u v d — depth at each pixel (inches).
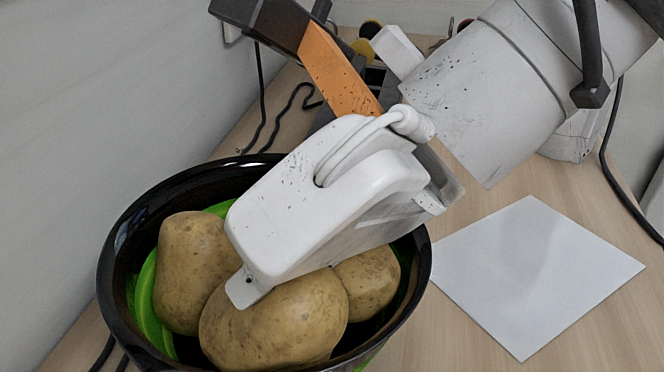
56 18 13.69
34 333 14.60
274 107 30.49
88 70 15.31
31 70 13.07
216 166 16.90
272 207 7.02
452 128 8.49
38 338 14.80
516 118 8.34
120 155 17.68
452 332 16.57
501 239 20.73
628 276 19.19
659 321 17.40
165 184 15.71
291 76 34.85
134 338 11.08
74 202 15.55
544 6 8.02
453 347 16.06
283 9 9.49
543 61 8.05
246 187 17.61
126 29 16.95
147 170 19.69
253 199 7.13
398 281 13.94
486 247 20.25
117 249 13.36
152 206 15.11
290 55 10.69
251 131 27.74
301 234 6.87
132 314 12.43
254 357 10.19
